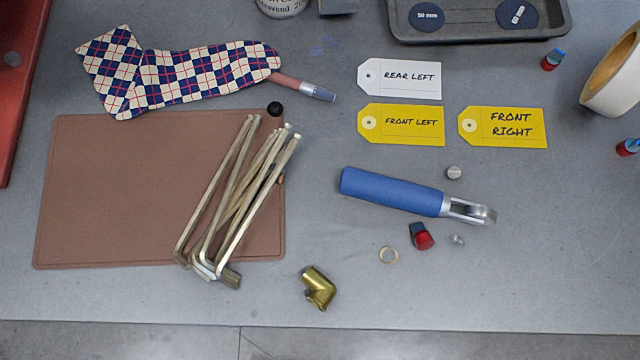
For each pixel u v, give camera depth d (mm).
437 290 502
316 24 608
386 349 1307
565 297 501
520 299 500
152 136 554
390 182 505
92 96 573
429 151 553
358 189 506
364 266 510
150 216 524
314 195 535
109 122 560
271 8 588
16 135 549
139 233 517
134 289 500
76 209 526
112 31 599
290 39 600
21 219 523
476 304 498
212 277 487
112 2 616
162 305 495
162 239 516
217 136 555
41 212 524
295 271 508
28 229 520
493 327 491
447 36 569
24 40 583
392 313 494
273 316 493
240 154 518
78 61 588
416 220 526
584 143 558
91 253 510
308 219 526
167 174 539
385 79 582
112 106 565
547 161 550
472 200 534
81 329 1318
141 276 505
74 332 1315
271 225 521
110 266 506
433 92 576
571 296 501
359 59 592
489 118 566
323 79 582
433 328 490
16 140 550
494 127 562
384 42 600
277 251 512
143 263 507
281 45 598
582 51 598
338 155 551
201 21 608
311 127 562
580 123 566
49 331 1316
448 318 493
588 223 527
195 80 577
